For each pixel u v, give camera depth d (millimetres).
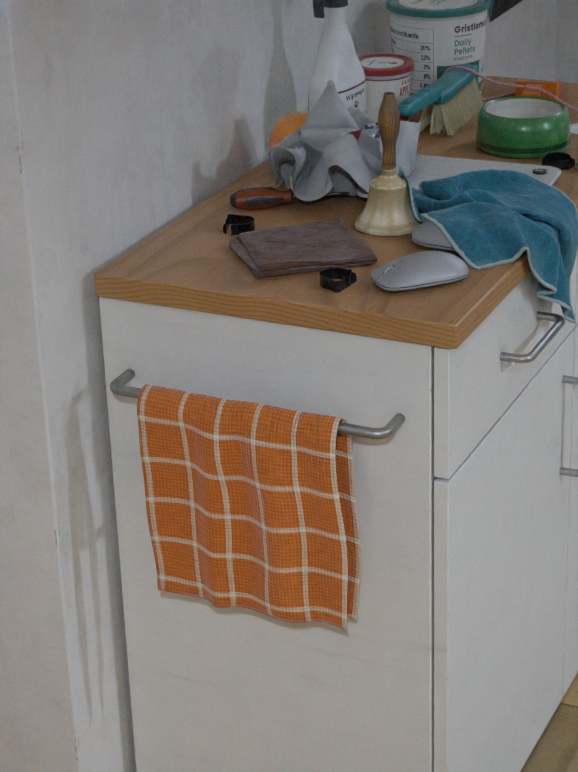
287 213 2243
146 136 2179
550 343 2277
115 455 2176
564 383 2363
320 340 1994
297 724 2217
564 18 3571
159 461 2074
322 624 2142
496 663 2268
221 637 2215
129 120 2138
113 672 2304
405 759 2167
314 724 2206
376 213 2164
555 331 2155
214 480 2043
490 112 2481
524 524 2291
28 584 2177
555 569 2459
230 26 2334
